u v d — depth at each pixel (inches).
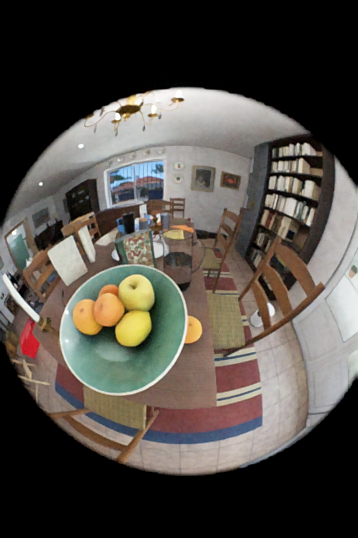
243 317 45.93
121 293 7.00
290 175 21.08
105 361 5.33
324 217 15.32
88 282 8.90
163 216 31.08
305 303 9.33
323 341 17.82
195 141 40.84
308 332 28.82
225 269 70.88
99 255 24.12
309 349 24.50
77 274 17.05
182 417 16.95
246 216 71.70
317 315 25.66
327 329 17.68
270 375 25.34
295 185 21.04
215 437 9.31
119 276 10.57
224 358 33.23
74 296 7.37
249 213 66.93
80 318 5.23
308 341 27.01
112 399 9.95
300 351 28.94
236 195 85.21
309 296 8.81
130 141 28.69
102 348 6.18
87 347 5.54
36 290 11.34
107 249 26.39
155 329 7.97
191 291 17.07
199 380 8.40
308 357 22.83
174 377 8.55
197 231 106.05
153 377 4.39
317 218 17.35
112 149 30.78
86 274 18.52
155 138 32.86
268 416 11.23
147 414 16.35
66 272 14.43
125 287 7.35
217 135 27.67
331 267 18.69
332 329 14.68
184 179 76.73
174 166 65.74
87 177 52.19
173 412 18.29
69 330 5.30
